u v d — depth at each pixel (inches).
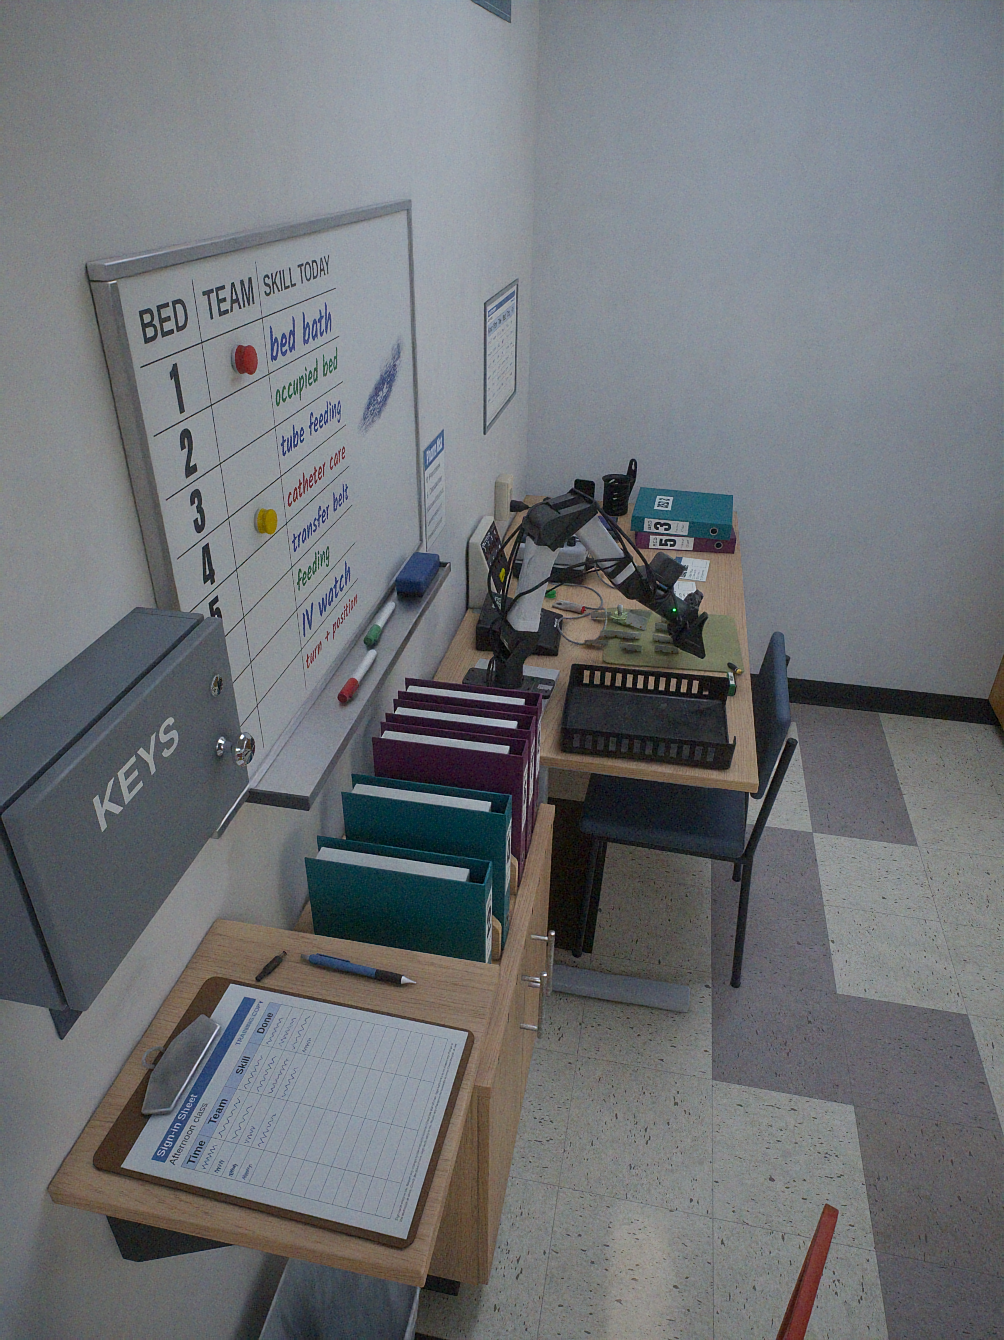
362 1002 39.36
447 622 85.68
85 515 30.34
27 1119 30.89
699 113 97.99
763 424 113.25
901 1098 77.71
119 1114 34.76
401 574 63.14
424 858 50.45
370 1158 33.20
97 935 27.61
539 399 117.18
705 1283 64.98
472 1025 38.42
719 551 105.96
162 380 32.99
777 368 109.59
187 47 33.14
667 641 86.41
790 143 97.75
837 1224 68.63
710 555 105.42
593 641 85.60
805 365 108.79
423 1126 34.30
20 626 27.82
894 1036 83.07
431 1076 36.12
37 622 28.57
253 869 47.35
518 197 96.43
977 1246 67.38
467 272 78.19
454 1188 56.09
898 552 118.12
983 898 98.34
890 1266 66.11
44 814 24.47
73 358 28.86
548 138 101.99
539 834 68.20
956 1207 69.83
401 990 39.94
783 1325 21.96
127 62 29.86
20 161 25.68
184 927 40.53
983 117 93.34
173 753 30.90
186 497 35.55
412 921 50.57
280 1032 37.80
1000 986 88.13
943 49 91.19
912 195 97.97
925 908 96.96
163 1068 35.98
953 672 125.13
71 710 27.80
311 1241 30.86
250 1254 53.16
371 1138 33.87
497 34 79.27
